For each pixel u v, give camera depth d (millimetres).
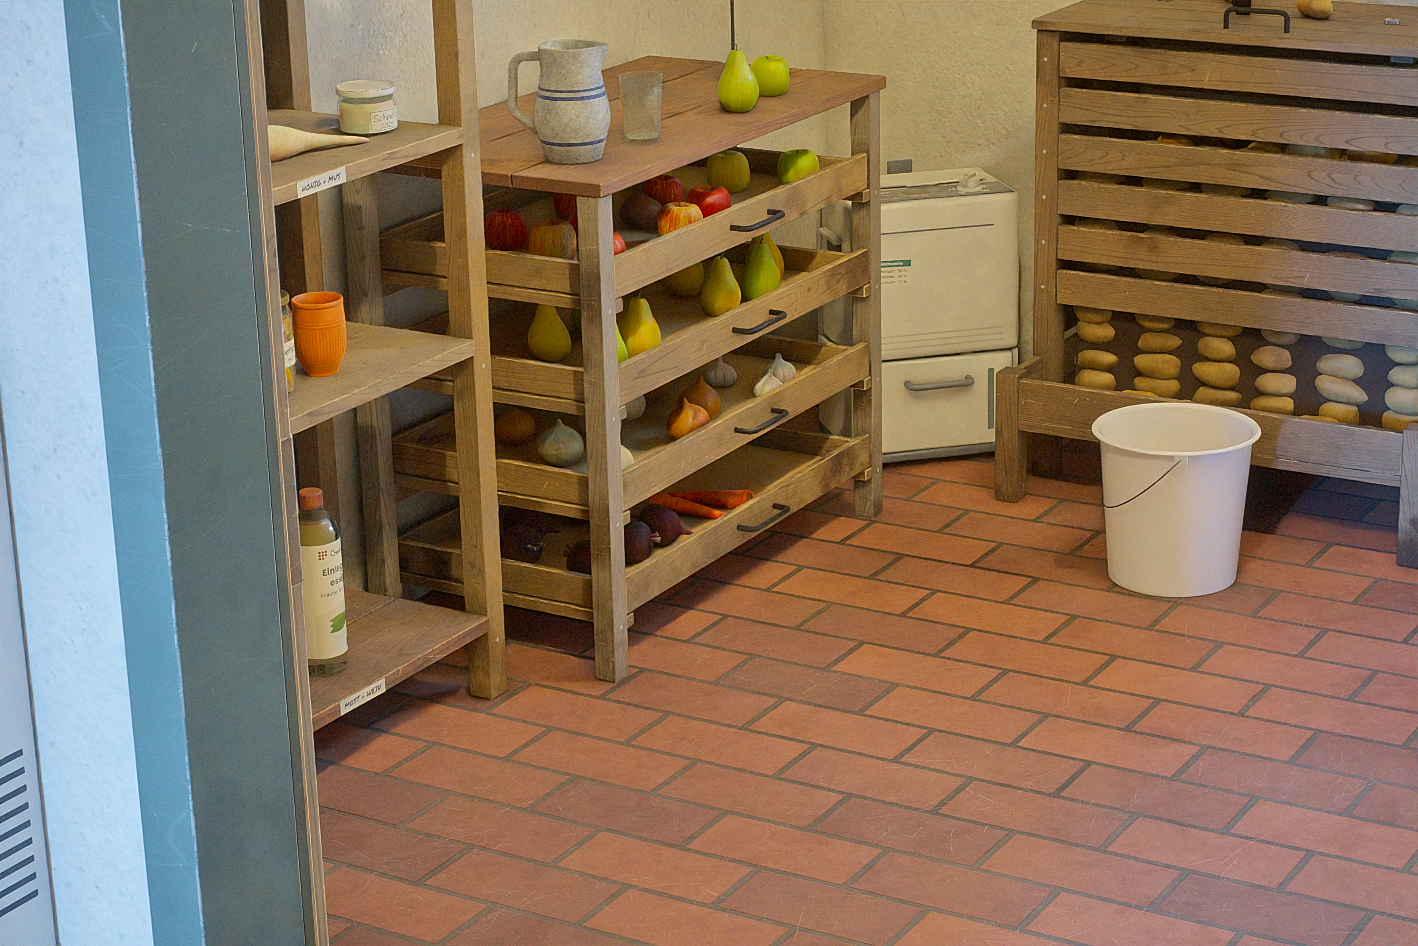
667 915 3795
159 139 1895
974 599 4847
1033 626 4725
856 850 3963
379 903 3847
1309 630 4680
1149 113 5119
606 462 4425
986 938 3713
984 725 4352
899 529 5182
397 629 4400
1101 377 5352
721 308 4851
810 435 5234
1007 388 5236
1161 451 4726
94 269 1923
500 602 4467
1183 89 5455
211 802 2041
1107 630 4701
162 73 1888
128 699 2039
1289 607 4778
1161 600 4822
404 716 4437
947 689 4486
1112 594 4853
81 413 1982
